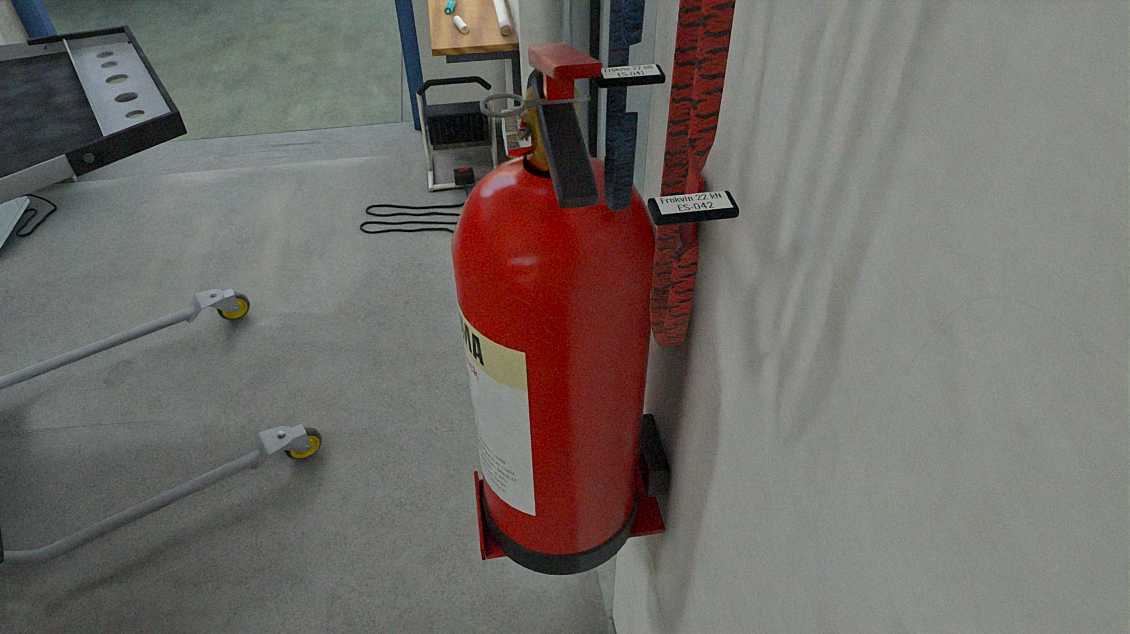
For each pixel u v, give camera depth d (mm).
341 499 1491
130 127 1069
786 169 371
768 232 403
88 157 1038
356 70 2892
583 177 399
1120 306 187
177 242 2107
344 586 1357
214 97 2740
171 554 1406
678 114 313
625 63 424
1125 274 184
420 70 2420
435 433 1609
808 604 406
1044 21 200
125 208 2231
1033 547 227
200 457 1568
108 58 1297
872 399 313
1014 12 211
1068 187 199
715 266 499
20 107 1174
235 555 1404
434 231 2135
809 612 406
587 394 539
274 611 1324
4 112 1162
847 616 360
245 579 1369
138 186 2316
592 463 598
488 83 2184
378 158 2423
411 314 1883
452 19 1832
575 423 557
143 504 1398
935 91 249
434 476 1529
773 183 389
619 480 641
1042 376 216
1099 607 204
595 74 355
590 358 514
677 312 355
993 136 224
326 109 2666
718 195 317
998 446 238
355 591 1350
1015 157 216
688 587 679
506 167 516
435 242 2097
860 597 345
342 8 3349
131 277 1997
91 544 1423
